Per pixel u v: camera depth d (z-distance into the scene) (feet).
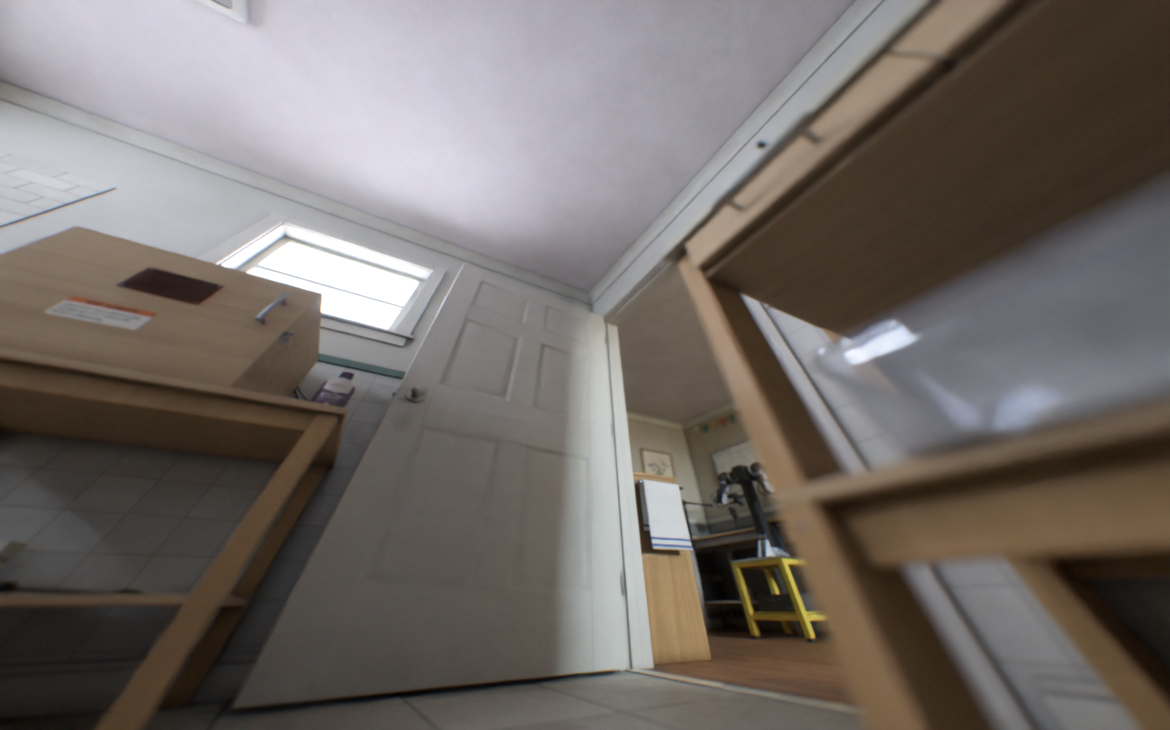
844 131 1.497
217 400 2.518
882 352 2.730
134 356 2.462
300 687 2.393
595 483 4.732
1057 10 1.137
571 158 6.088
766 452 1.259
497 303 6.180
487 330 5.607
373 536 3.135
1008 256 1.944
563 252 7.703
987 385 2.157
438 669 2.793
